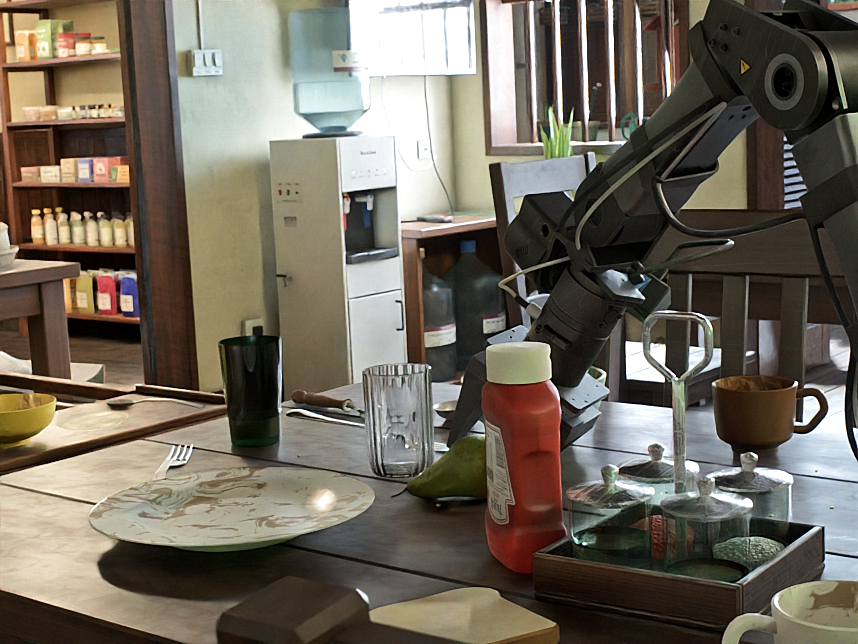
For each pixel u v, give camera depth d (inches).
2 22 287.73
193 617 41.01
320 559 45.73
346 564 45.11
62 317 142.28
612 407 65.76
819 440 57.92
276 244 203.34
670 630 38.34
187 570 45.24
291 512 49.60
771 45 38.82
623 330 127.48
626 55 377.41
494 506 44.42
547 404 42.77
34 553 47.73
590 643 37.70
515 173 139.38
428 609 39.26
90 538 49.14
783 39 38.41
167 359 198.64
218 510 50.26
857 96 38.31
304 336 202.48
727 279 75.66
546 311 49.65
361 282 199.03
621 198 45.76
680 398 40.90
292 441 62.02
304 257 200.31
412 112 228.92
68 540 49.03
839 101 37.67
